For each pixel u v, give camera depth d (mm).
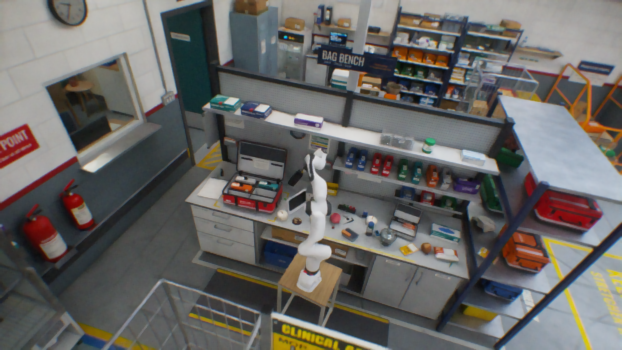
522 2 5561
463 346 3011
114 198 3398
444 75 6503
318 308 3154
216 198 2952
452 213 3101
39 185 2587
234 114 2771
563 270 3849
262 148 2962
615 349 3131
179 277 3286
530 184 2388
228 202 2877
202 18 4357
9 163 2327
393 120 2671
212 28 4405
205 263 3442
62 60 2525
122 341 2766
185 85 5042
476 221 2955
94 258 3335
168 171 4141
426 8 5983
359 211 3013
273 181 3026
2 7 2053
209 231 3167
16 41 2185
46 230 2521
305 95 2746
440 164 2808
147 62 3390
